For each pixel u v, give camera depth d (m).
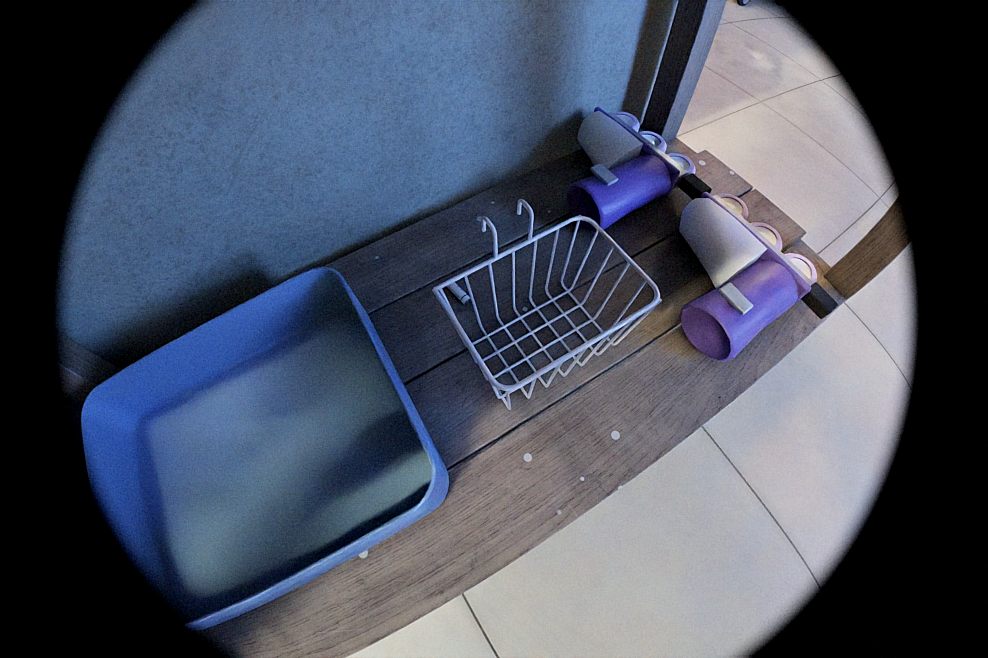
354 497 0.457
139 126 0.357
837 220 0.835
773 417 0.623
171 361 0.476
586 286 0.595
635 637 0.483
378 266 0.632
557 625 0.499
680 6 0.566
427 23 0.451
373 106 0.505
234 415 0.513
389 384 0.527
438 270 0.622
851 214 0.845
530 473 0.467
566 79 0.640
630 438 0.481
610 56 0.645
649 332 0.552
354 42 0.426
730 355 0.478
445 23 0.462
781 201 0.868
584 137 0.691
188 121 0.389
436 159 0.636
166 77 0.338
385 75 0.479
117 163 0.369
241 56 0.370
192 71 0.351
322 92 0.453
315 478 0.469
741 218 0.575
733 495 0.568
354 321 0.578
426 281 0.613
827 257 0.782
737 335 0.462
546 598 0.517
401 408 0.510
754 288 0.491
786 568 0.505
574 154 0.745
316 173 0.539
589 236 0.643
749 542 0.532
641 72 0.715
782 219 0.648
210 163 0.442
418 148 0.600
